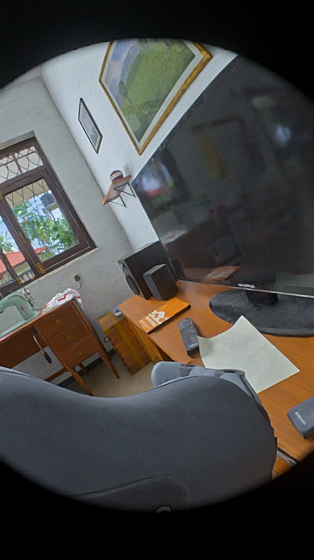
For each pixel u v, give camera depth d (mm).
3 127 1612
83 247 2011
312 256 332
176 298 913
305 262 350
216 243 539
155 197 677
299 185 291
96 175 1850
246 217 414
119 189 1448
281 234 365
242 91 277
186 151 453
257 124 292
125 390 1467
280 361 368
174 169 522
